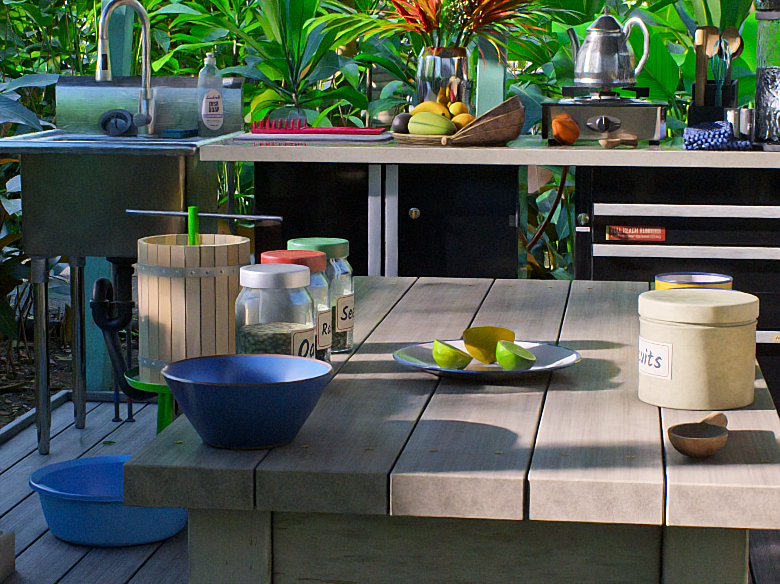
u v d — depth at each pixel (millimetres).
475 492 1477
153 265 4579
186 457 1534
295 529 1575
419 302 2423
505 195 4781
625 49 4959
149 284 4595
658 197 4726
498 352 1897
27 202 4945
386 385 1851
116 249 4934
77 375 5377
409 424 1667
